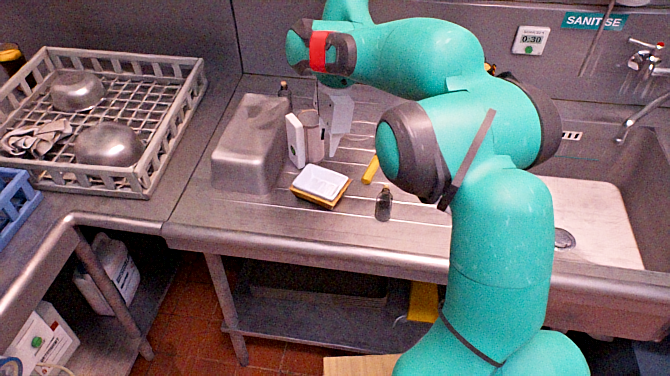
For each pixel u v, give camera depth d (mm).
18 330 1036
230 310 1497
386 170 559
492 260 509
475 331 556
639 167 1427
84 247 1314
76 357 1639
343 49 701
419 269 1070
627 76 1394
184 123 1384
